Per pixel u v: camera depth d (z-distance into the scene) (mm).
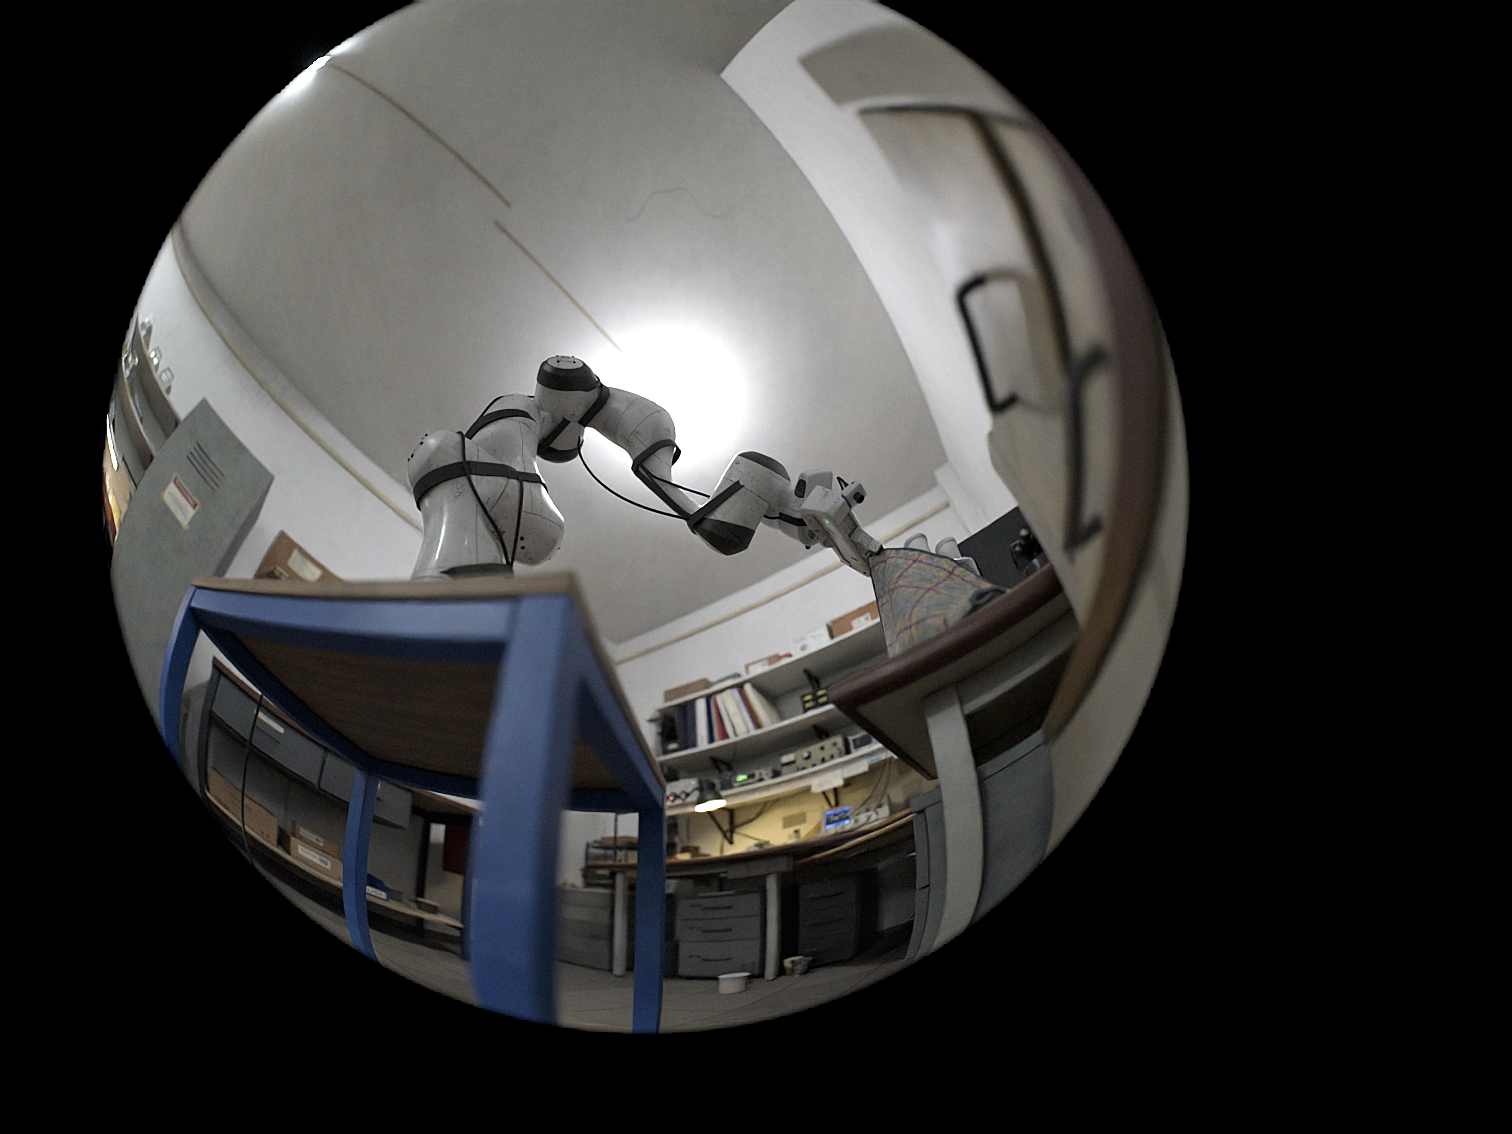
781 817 2015
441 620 240
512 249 1910
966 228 148
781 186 1694
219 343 1792
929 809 332
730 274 1985
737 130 1534
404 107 1341
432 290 2015
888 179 919
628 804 472
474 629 233
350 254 1834
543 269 1972
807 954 936
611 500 2839
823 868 1628
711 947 1147
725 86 1386
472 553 525
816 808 1932
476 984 71
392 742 456
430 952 807
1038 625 328
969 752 312
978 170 101
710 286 2026
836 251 1869
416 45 1045
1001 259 134
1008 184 90
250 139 991
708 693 2540
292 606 260
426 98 1334
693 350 2235
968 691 364
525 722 187
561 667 209
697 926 1279
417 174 1614
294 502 2058
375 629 239
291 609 257
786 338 2173
